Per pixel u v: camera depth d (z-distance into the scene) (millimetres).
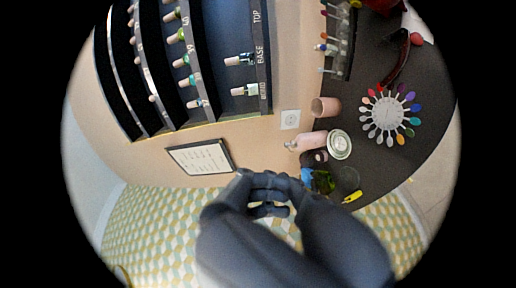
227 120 226
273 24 164
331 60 202
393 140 95
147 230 273
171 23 101
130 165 375
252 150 430
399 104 73
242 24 149
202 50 147
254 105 291
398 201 256
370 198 137
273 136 398
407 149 67
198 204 499
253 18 103
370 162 149
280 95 296
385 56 67
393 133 94
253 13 97
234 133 361
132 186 515
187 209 462
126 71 99
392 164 96
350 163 211
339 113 232
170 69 176
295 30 175
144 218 330
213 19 128
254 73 232
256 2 83
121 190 424
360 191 168
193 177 511
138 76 142
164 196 511
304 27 168
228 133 357
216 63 200
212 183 573
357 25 82
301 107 332
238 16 134
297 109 327
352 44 118
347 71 163
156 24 79
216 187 608
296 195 64
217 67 207
